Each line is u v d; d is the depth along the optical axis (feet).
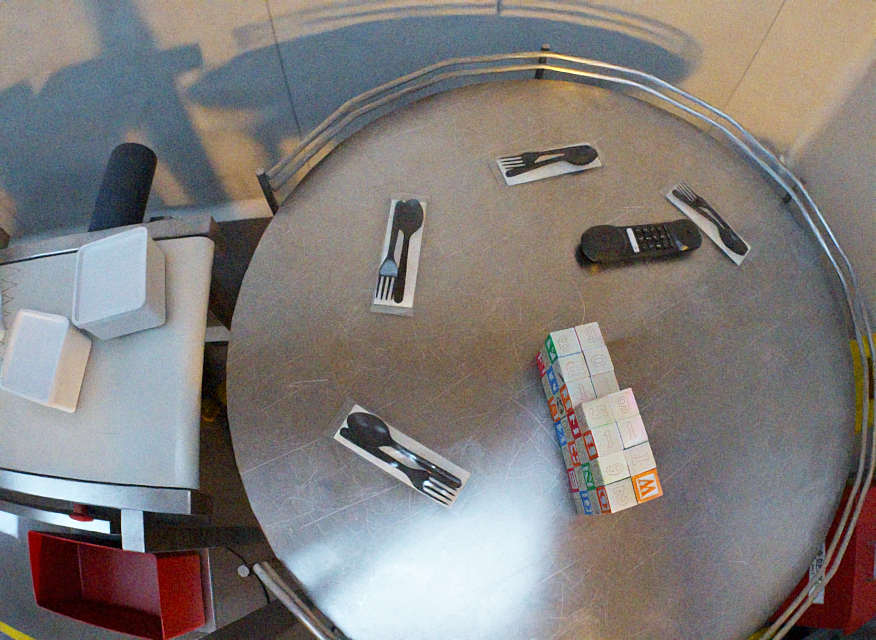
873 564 2.522
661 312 2.306
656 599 1.849
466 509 1.980
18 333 1.748
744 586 1.853
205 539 2.598
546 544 1.937
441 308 2.272
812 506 1.978
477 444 2.073
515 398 2.145
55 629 3.579
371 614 1.815
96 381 1.915
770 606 1.807
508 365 2.193
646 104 2.787
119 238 1.905
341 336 2.211
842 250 2.300
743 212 2.546
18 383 1.671
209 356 4.781
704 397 2.168
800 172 4.626
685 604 1.836
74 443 1.811
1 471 1.708
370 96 2.486
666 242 2.363
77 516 1.748
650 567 1.901
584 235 2.327
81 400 1.880
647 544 1.937
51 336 1.753
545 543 1.938
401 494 1.992
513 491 2.010
